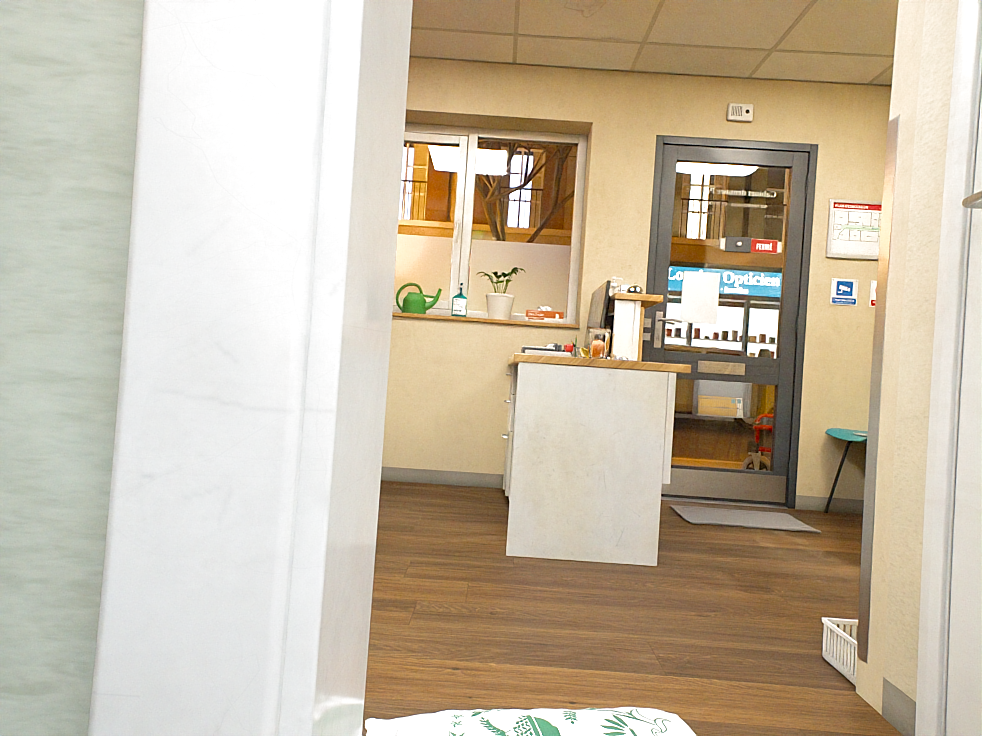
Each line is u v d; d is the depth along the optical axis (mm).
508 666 1518
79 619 232
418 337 3835
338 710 272
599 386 2433
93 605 232
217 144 220
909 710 1336
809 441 3830
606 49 3622
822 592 2259
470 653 1573
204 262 220
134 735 218
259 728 218
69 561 232
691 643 1729
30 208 234
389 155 300
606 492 2428
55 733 232
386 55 279
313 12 221
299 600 229
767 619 1953
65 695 232
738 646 1734
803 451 3829
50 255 234
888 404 1464
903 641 1367
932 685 1262
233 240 220
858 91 3859
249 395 219
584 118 3855
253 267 220
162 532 219
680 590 2162
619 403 2432
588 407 2432
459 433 3828
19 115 235
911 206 1433
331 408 230
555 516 2426
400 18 306
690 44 3517
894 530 1415
